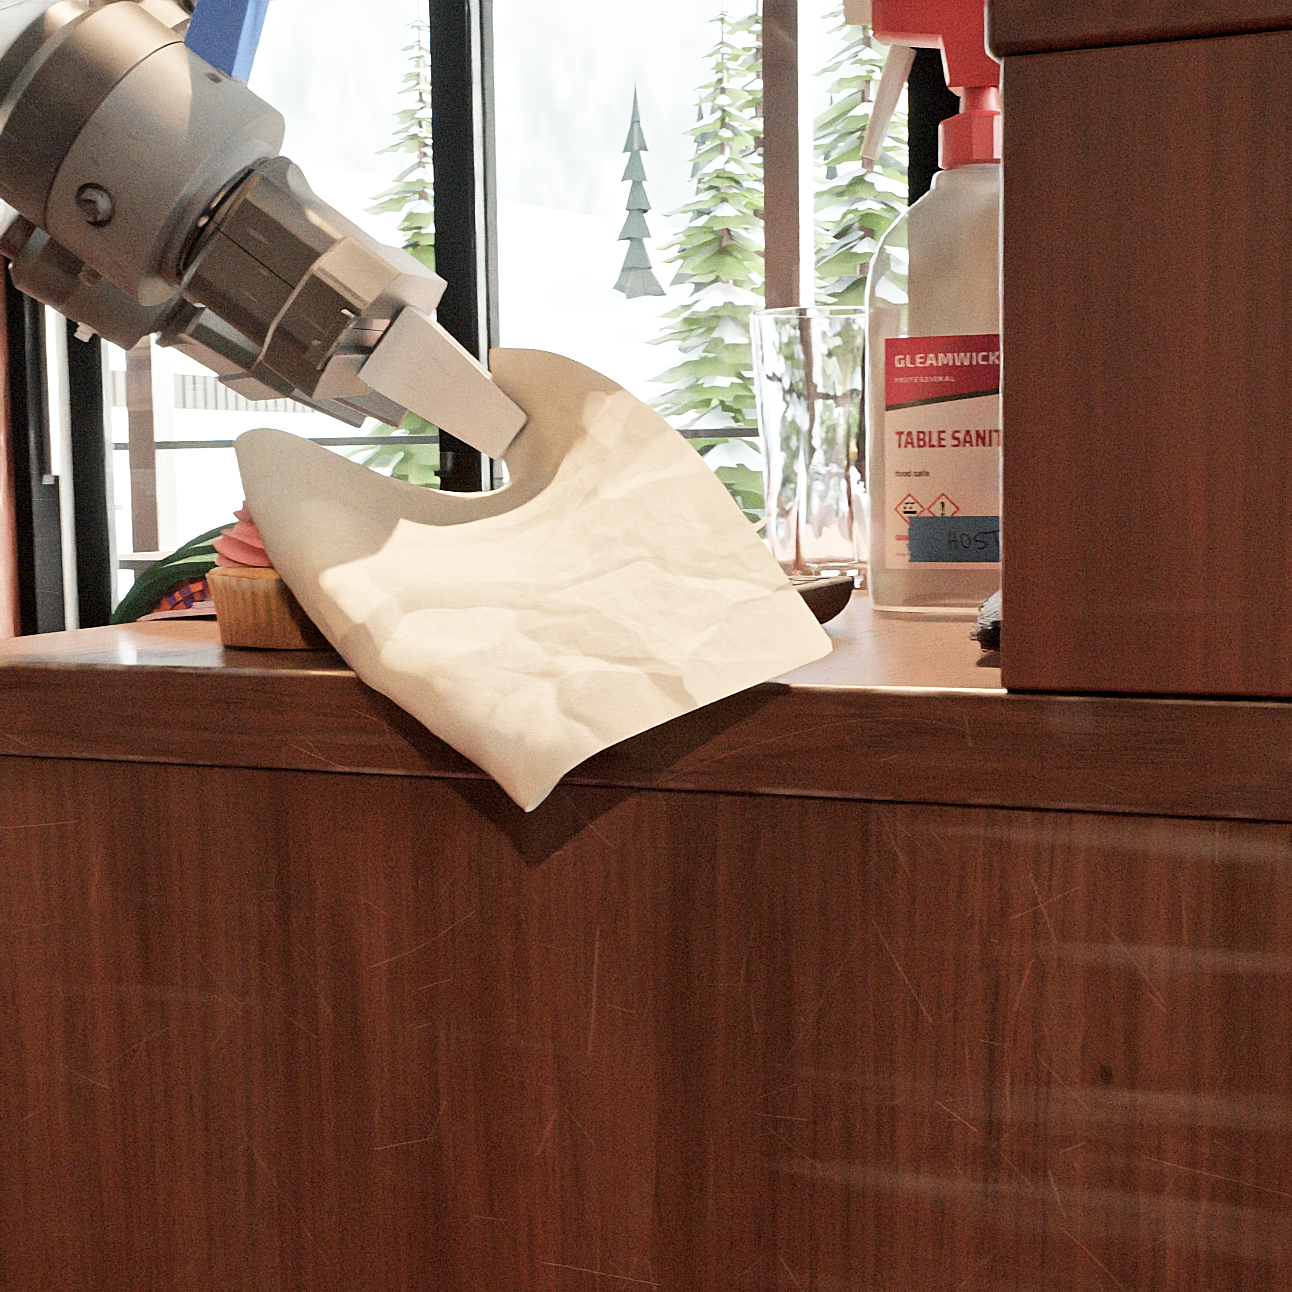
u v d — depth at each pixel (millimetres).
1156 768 568
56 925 732
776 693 610
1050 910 589
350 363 721
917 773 595
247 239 699
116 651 754
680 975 637
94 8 716
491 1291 674
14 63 707
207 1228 718
